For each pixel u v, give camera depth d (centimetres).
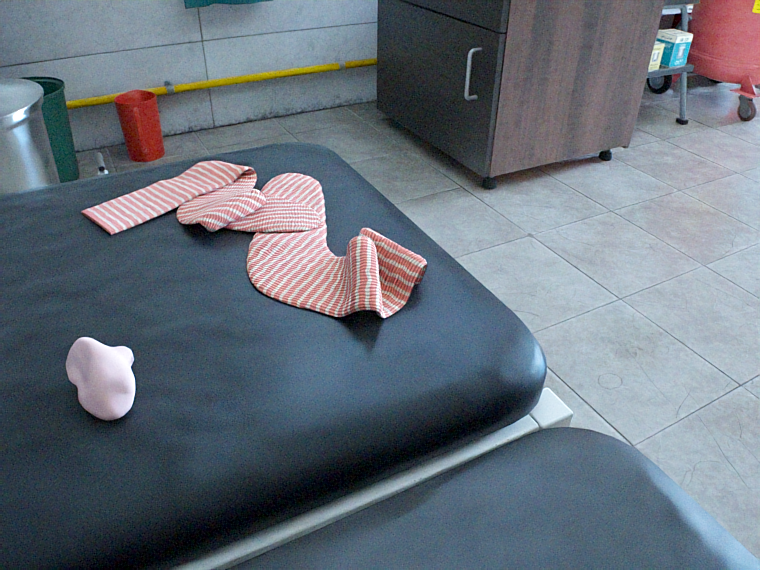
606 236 147.1
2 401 32.8
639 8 155.1
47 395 33.3
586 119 167.3
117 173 58.4
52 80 161.7
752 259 139.8
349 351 37.0
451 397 34.6
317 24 200.9
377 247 41.7
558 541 27.6
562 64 152.4
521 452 32.3
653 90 244.2
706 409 99.9
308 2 195.5
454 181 170.9
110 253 45.6
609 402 101.2
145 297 41.0
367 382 34.8
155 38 178.6
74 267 43.9
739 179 177.1
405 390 34.5
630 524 28.4
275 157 61.0
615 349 112.4
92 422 31.8
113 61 176.2
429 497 29.9
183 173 56.4
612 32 154.9
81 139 183.2
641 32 160.1
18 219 49.8
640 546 27.4
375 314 40.0
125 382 31.9
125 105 167.5
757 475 88.7
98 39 171.0
